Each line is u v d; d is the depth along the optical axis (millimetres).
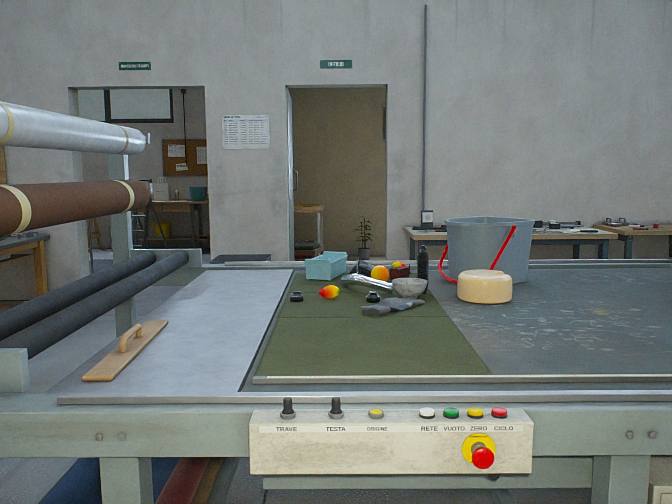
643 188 5277
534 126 5209
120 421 1153
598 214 5312
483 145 5234
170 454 1161
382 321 1877
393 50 5127
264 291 2365
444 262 2923
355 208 9314
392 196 5301
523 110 5190
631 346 1598
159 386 1327
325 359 1503
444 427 1078
